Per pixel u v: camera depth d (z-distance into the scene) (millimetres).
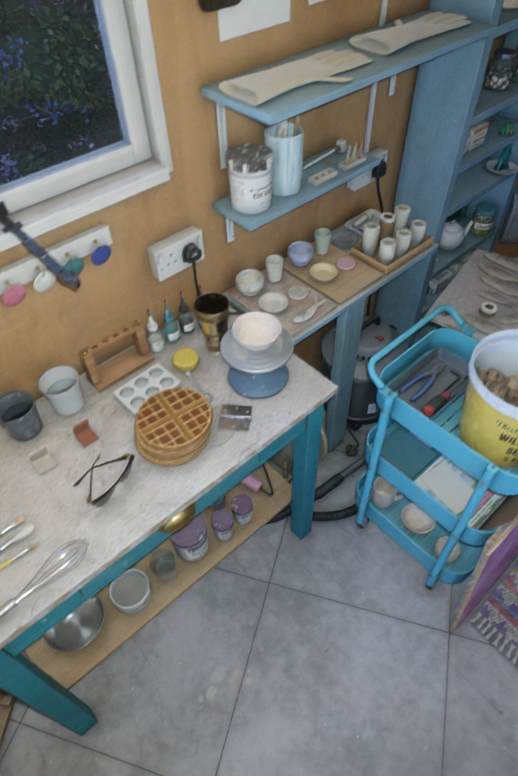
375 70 1212
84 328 1333
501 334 1294
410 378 1522
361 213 1886
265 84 1106
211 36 1130
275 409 1305
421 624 1721
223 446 1236
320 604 1771
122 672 1651
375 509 1779
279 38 1248
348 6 1334
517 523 1384
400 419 1412
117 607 1539
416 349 1524
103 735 1542
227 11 1121
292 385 1355
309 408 1305
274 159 1324
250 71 1229
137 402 1326
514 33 1850
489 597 1766
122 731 1547
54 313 1248
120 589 1594
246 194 1300
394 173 1887
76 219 1121
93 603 1558
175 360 1387
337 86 1154
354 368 1868
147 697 1603
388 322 2352
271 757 1496
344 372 1829
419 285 2103
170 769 1484
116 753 1512
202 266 1494
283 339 1303
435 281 2305
